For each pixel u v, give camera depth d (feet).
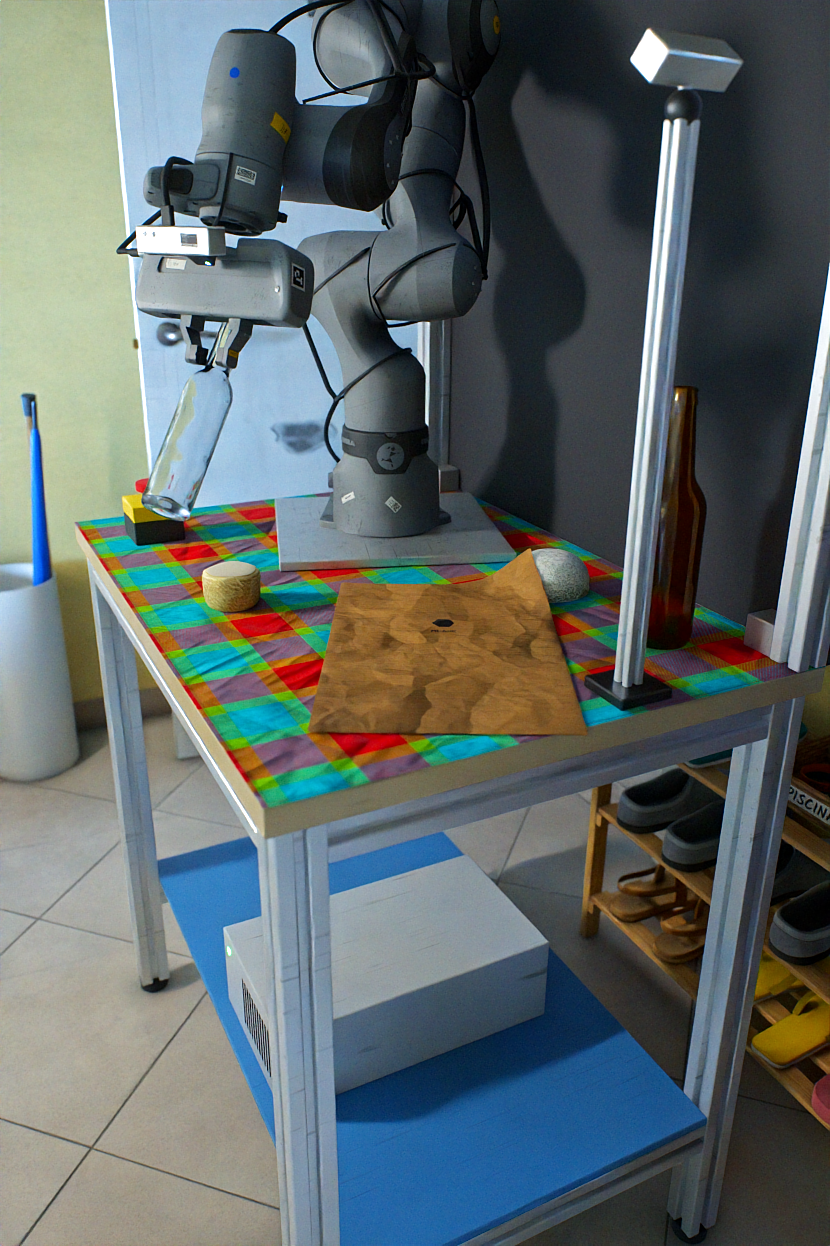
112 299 7.584
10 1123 4.928
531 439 4.740
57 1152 4.779
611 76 3.836
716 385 3.610
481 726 2.939
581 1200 3.869
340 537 4.496
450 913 4.603
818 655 3.332
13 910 6.419
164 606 3.819
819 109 3.038
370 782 2.665
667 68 2.423
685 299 3.678
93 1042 5.411
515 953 4.359
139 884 5.470
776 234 3.260
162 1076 5.204
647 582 3.004
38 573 7.473
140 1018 5.574
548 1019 4.554
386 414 4.338
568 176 4.168
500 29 4.277
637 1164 3.946
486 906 4.652
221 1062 5.293
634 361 3.988
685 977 5.444
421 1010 4.208
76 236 7.329
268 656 3.401
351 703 3.074
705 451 3.715
